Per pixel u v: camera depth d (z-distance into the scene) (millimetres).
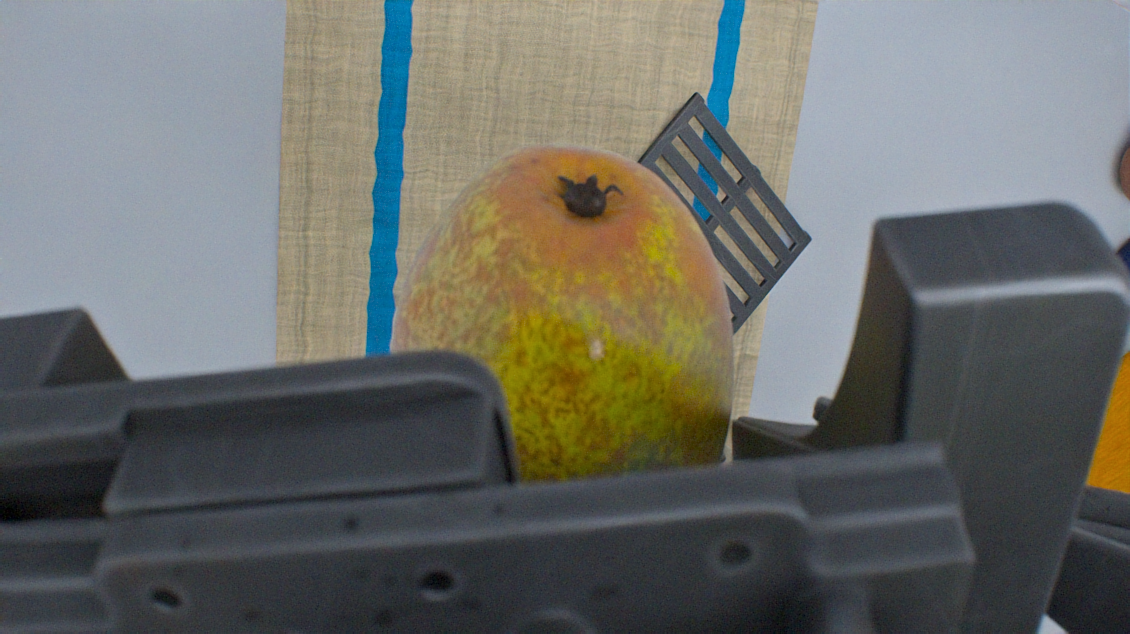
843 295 537
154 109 390
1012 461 88
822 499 71
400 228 440
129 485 72
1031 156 554
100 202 394
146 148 394
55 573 74
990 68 524
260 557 65
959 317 78
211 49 391
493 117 439
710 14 459
